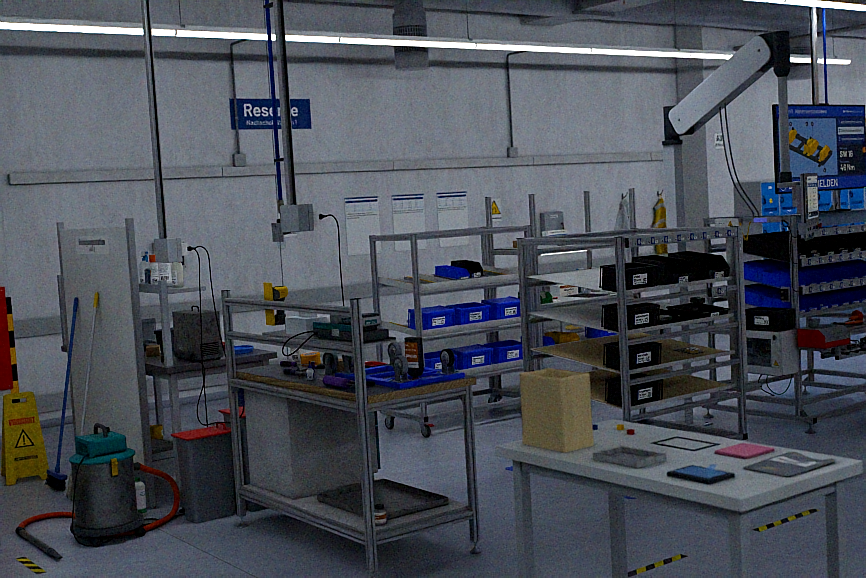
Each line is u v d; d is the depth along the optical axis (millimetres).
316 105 11585
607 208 14103
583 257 13880
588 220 10339
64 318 8003
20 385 9888
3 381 9346
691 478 3461
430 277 9038
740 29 15536
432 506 5772
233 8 11005
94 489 6271
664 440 4038
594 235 7768
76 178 10081
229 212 11036
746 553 3321
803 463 3546
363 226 11958
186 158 10755
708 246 8639
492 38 12939
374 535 5395
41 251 9966
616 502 4382
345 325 5513
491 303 9080
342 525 5606
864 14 15669
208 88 10871
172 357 6797
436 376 5662
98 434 6456
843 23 15352
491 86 12948
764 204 15164
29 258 9906
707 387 7339
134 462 7183
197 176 10769
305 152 11523
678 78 14766
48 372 10030
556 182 13583
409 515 5665
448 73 12578
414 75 12304
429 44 10160
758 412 8399
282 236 5961
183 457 6639
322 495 6077
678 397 7047
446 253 12626
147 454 7012
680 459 3747
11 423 7971
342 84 11763
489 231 8942
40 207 9951
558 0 12251
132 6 10401
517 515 4120
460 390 5698
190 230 10798
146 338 8333
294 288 11487
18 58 9807
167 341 6774
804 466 3517
